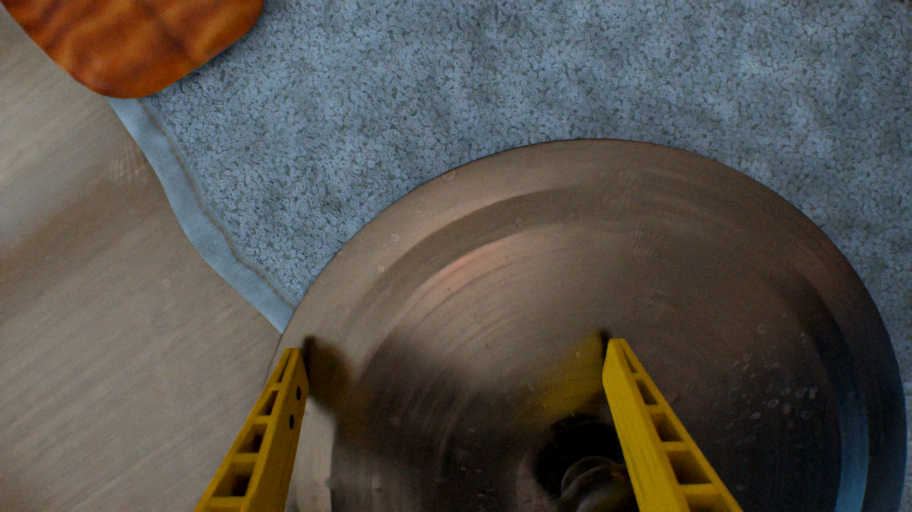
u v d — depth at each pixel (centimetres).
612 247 15.7
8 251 16.7
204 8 14.7
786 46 16.2
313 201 15.4
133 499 17.5
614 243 15.7
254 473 11.8
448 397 15.9
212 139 15.9
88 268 16.8
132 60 14.8
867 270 16.9
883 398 16.6
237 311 17.0
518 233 15.7
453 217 15.8
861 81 16.3
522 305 15.8
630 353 14.6
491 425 16.0
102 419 17.3
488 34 15.7
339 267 15.9
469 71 15.6
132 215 16.7
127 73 14.9
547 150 15.7
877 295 17.0
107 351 17.1
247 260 15.6
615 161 15.7
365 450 16.1
